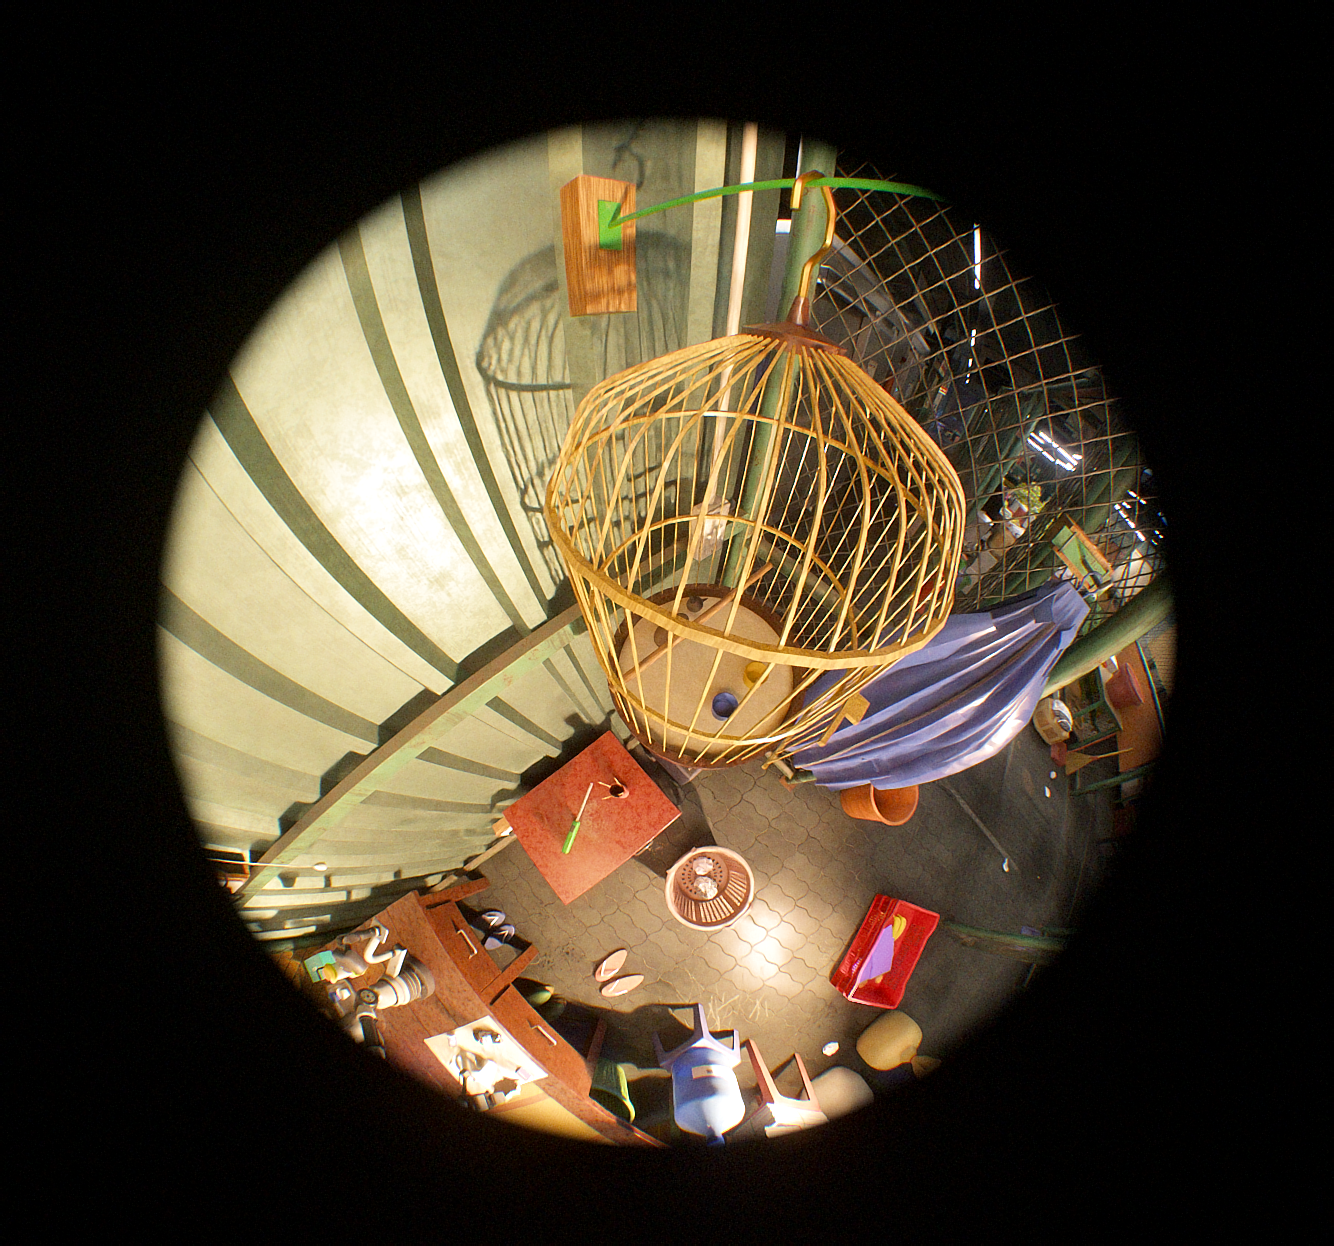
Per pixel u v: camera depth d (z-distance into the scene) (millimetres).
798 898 1084
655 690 470
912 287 2985
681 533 628
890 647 114
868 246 2127
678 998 787
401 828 539
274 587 139
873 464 237
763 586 2237
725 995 789
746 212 118
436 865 872
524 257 123
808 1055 469
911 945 732
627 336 256
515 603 406
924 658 379
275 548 116
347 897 433
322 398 97
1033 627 206
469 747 581
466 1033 295
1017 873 806
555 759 1017
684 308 259
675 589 559
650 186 97
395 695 349
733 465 596
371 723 329
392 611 276
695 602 466
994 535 1807
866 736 597
